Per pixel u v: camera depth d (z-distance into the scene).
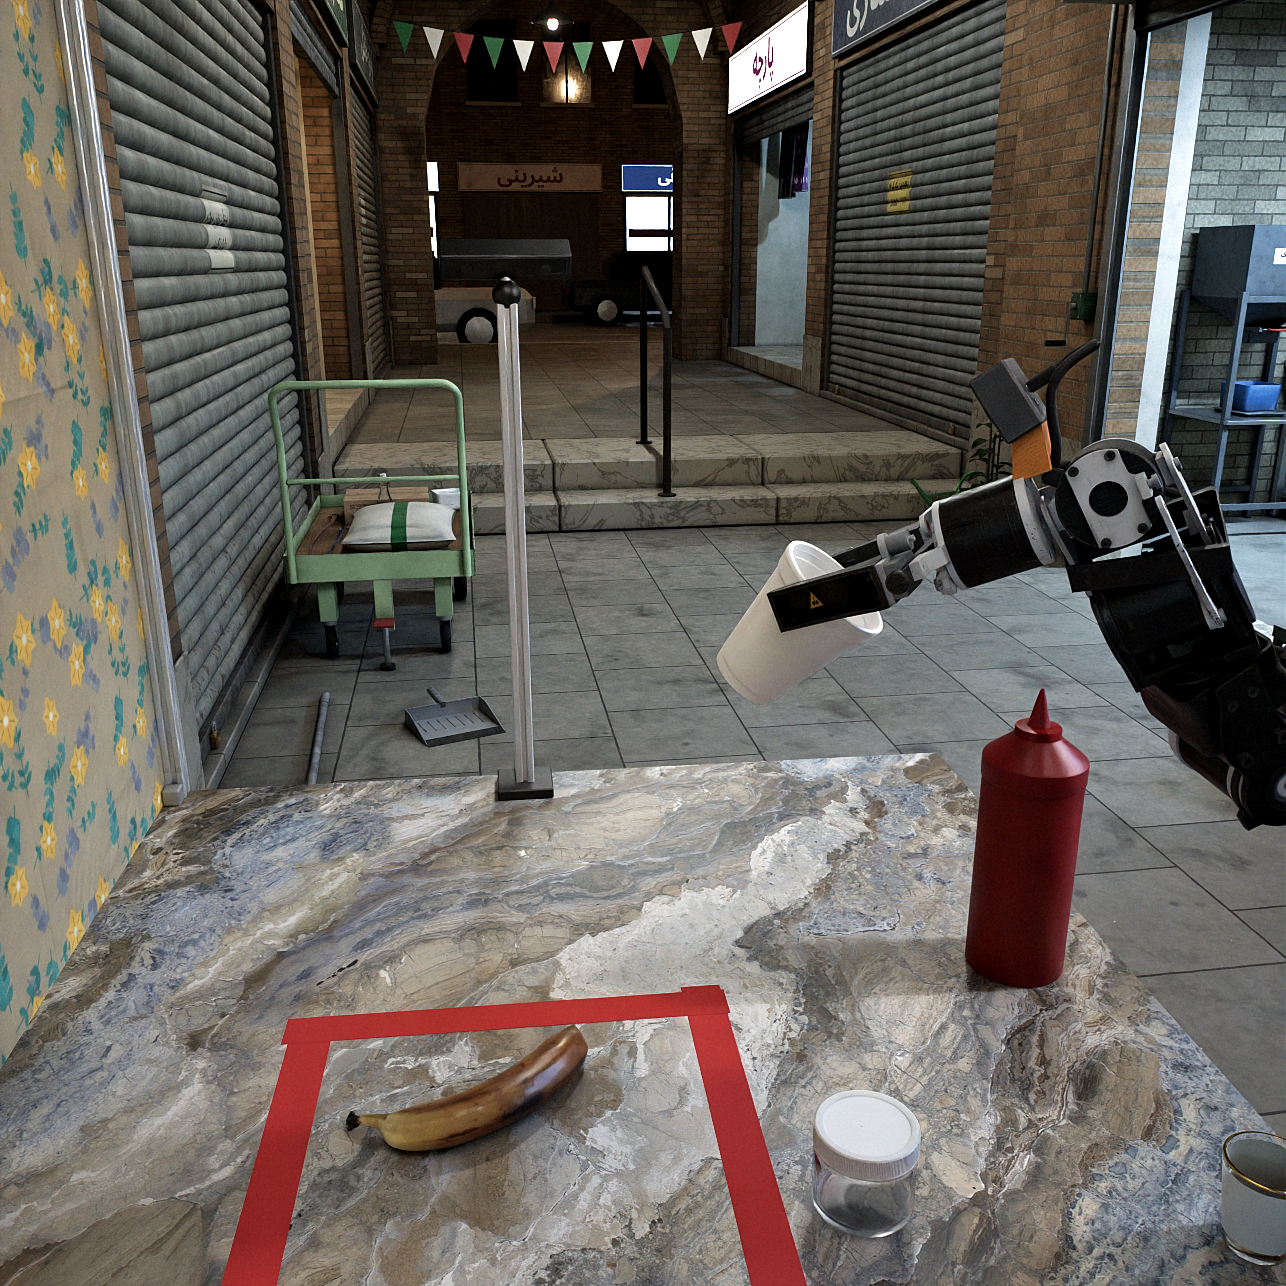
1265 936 2.474
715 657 4.222
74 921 1.000
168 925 1.034
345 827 1.212
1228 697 0.686
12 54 0.943
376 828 1.210
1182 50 4.767
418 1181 0.746
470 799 1.274
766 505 6.288
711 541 5.965
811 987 0.943
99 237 1.102
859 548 0.785
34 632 0.941
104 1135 0.786
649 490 6.427
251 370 4.297
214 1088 0.830
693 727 3.590
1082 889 2.661
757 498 6.269
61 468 1.012
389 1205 0.727
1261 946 2.438
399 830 1.205
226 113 4.136
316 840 1.185
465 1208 0.724
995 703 3.778
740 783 1.312
